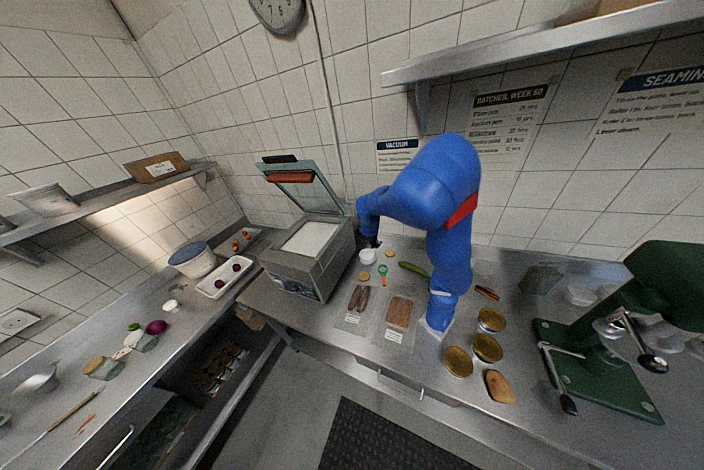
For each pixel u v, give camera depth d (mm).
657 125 495
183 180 1267
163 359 817
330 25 637
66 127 849
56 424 674
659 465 419
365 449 1070
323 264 815
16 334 808
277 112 926
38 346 860
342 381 1352
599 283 764
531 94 550
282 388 1380
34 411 734
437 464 986
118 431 706
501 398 519
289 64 766
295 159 671
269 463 1092
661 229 624
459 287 475
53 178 837
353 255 1151
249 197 1507
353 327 789
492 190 756
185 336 891
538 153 628
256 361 1374
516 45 342
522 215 770
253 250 1348
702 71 424
